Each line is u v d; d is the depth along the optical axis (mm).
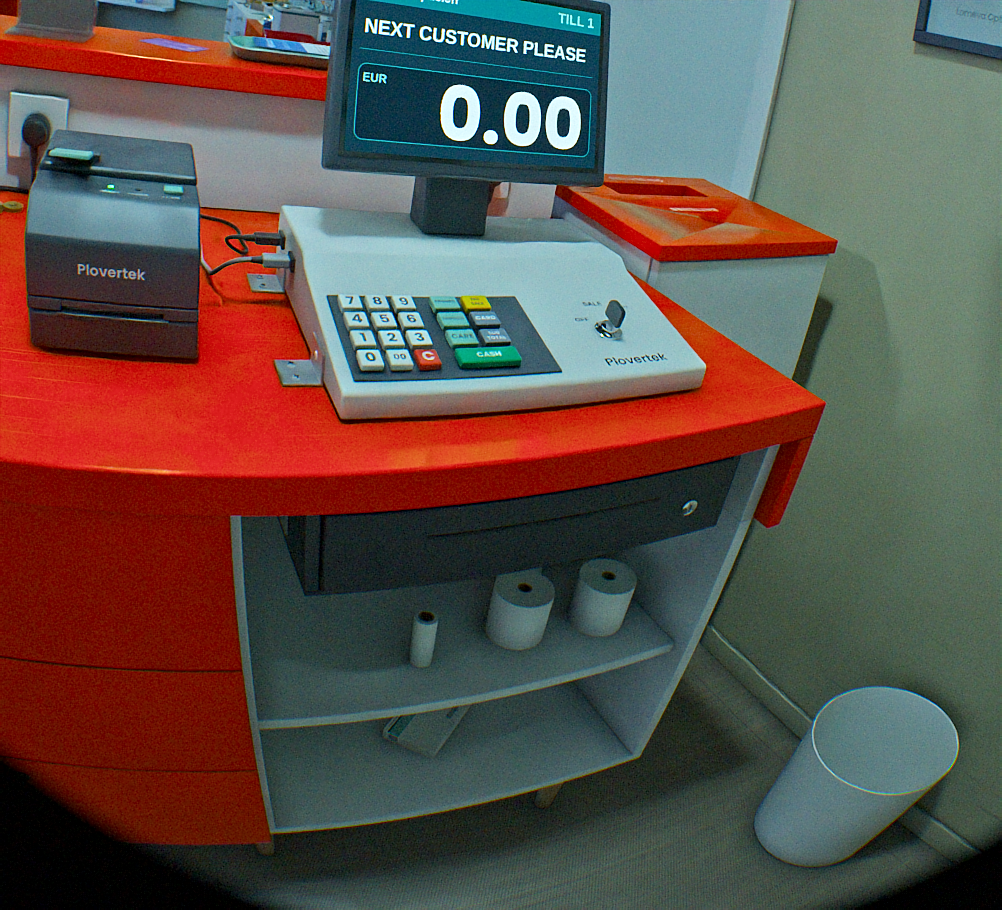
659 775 940
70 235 500
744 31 2521
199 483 428
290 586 750
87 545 398
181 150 682
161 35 1020
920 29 1129
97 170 574
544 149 813
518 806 841
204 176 912
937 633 892
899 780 789
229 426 491
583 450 570
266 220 931
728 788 906
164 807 447
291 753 676
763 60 1439
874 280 1169
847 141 1259
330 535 492
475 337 631
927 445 1016
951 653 856
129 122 855
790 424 685
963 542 910
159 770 443
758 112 1436
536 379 617
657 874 701
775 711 1102
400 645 698
